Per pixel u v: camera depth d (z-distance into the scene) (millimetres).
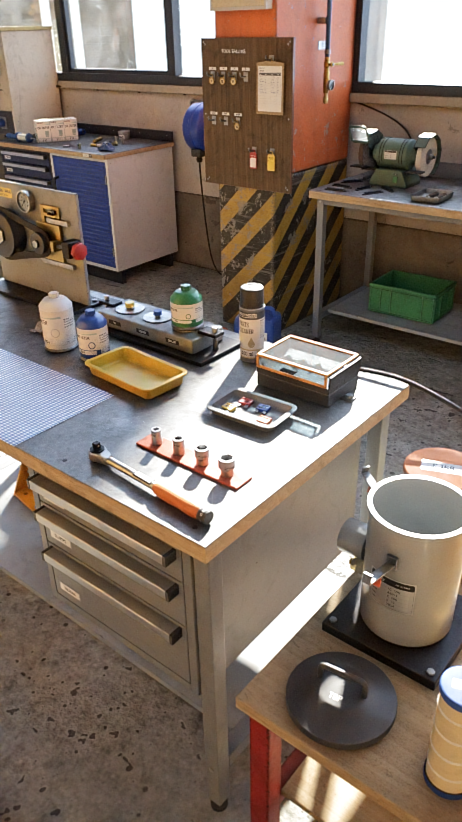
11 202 2259
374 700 1298
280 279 4110
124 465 1390
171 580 1385
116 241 4942
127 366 1837
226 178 3950
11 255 2300
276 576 1625
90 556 1566
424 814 1152
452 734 1100
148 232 5159
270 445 1487
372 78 4235
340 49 3886
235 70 3633
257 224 3964
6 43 5176
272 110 3570
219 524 1257
